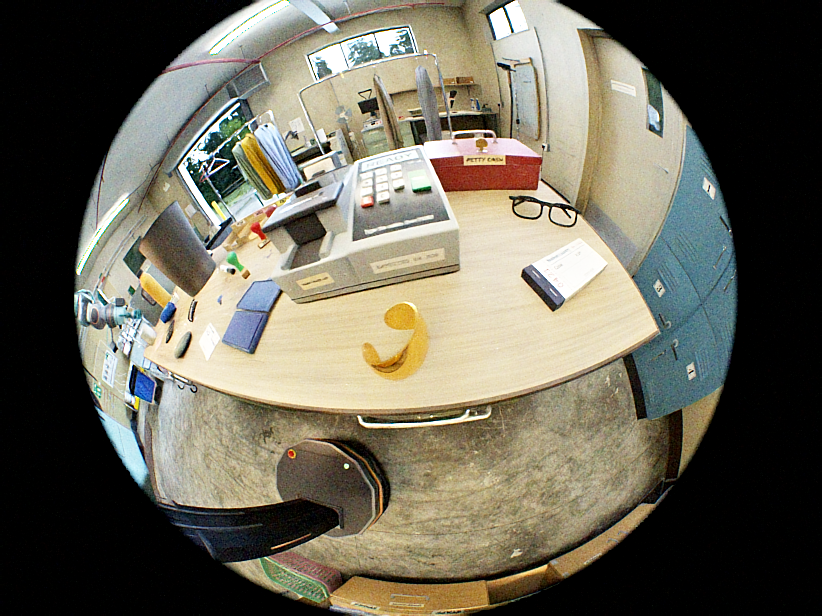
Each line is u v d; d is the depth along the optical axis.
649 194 0.556
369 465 0.675
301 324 0.263
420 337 0.169
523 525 0.384
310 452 0.666
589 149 0.933
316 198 0.223
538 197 0.334
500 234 0.287
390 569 0.298
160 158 1.345
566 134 1.090
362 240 0.220
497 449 0.727
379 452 0.837
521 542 0.297
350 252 0.217
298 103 2.145
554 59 0.517
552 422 0.718
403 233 0.212
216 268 0.508
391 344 0.218
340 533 0.386
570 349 0.163
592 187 1.197
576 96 0.665
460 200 0.369
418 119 2.274
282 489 0.531
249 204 5.472
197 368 0.255
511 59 1.002
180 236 0.333
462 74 1.919
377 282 0.259
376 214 0.234
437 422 0.232
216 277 0.462
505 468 0.650
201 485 0.518
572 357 0.158
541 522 0.354
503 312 0.211
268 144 1.193
